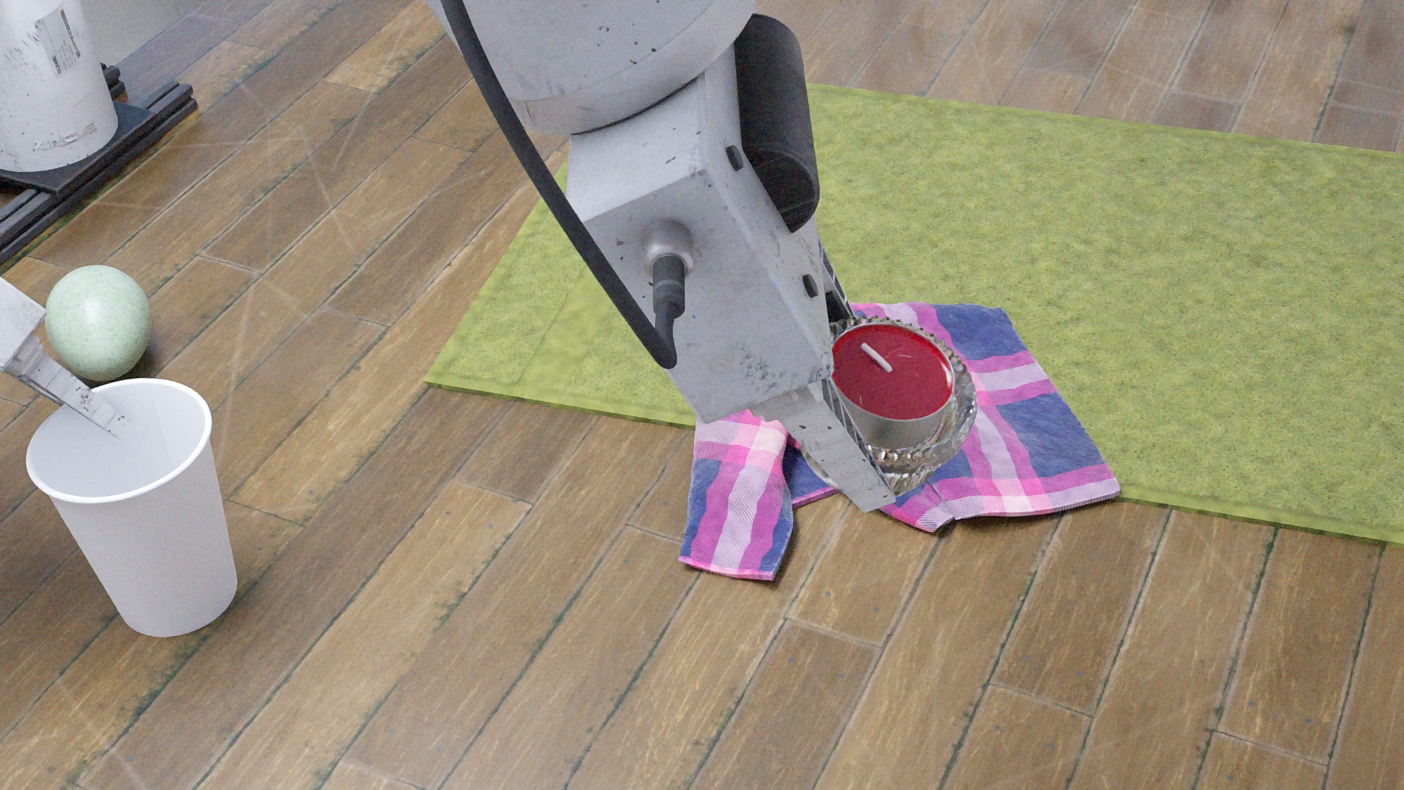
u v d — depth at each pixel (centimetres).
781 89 43.5
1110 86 121.8
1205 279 104.3
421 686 83.5
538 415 97.9
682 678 83.2
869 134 117.6
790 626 85.4
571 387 99.0
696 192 38.1
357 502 93.2
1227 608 85.2
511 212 113.0
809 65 125.5
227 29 132.7
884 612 85.9
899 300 103.9
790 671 83.3
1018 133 117.0
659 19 38.9
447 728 81.5
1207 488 91.0
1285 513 89.4
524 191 114.7
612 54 39.0
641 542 90.1
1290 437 93.7
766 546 88.4
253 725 82.1
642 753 80.0
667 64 39.8
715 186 38.0
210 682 84.1
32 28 108.1
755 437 91.8
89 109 113.9
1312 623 84.3
